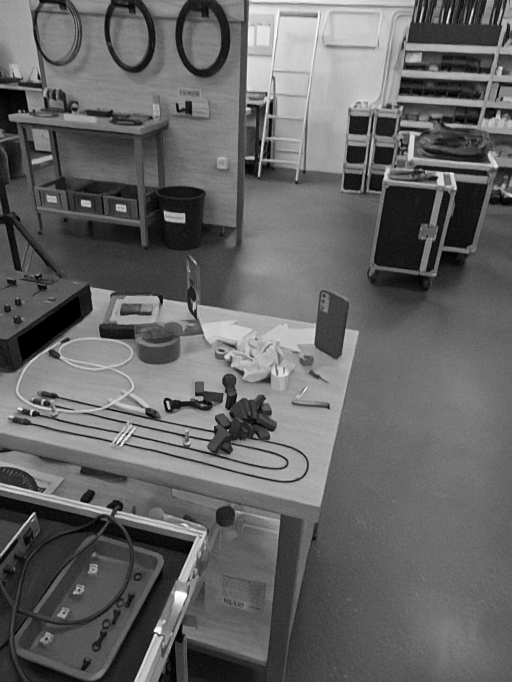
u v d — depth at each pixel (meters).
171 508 1.552
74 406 1.076
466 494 1.954
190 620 0.900
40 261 3.702
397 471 2.041
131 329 1.303
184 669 0.958
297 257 3.989
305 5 5.826
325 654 1.428
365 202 5.427
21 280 1.382
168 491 1.609
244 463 0.950
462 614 1.546
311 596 1.571
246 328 1.372
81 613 0.751
